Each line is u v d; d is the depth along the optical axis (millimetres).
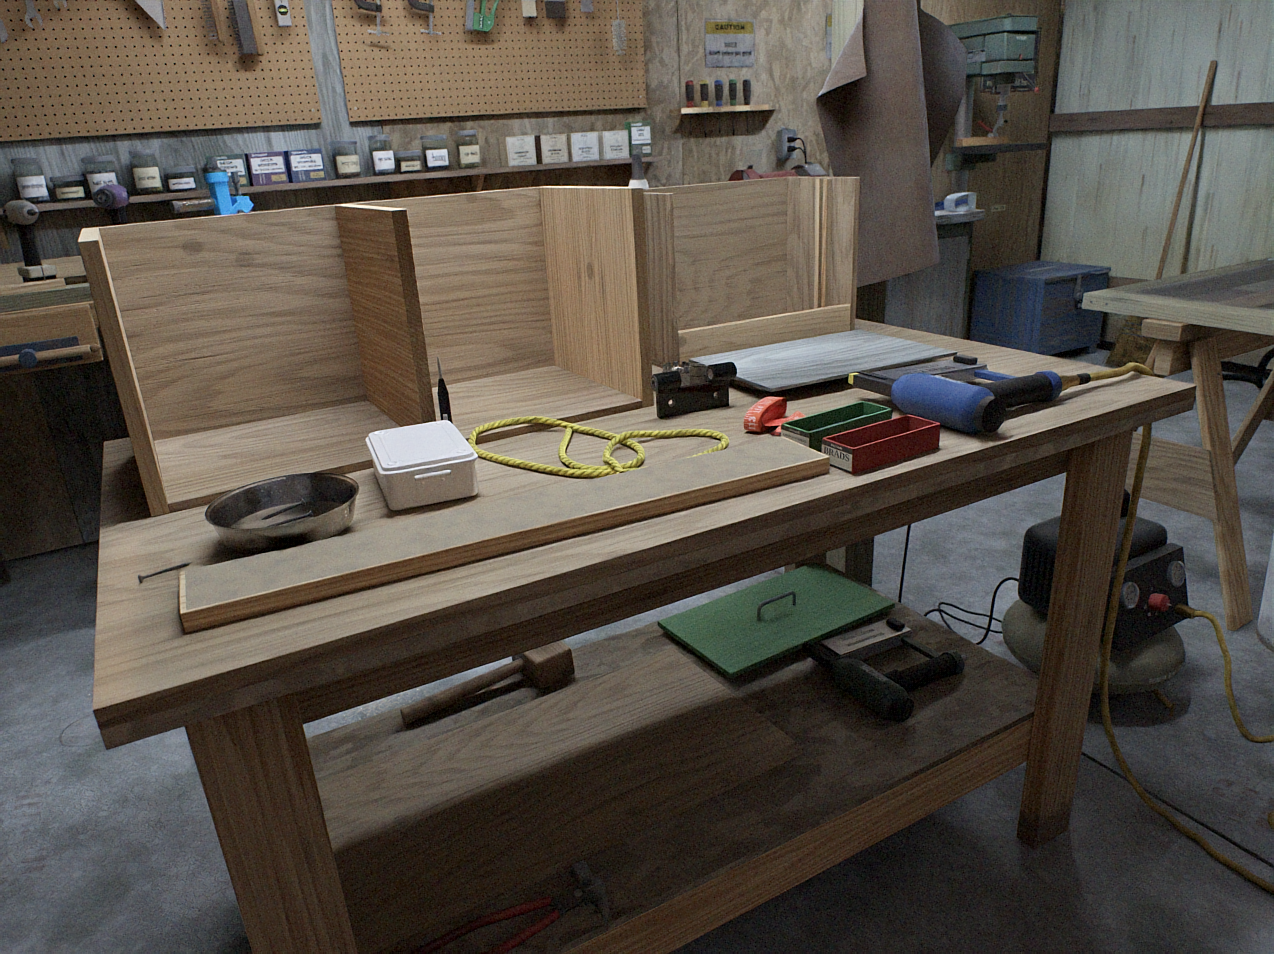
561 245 1363
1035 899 1380
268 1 2722
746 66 3615
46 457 2814
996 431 1071
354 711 1976
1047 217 4737
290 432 1210
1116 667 1716
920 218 1629
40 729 1975
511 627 882
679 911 1135
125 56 2586
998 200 4548
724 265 1639
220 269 1193
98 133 2611
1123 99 4234
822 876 1454
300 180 2844
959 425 1057
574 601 801
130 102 2626
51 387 2764
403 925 1077
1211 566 2355
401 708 1487
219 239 1182
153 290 1160
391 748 1427
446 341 1382
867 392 1264
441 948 1057
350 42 2868
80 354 2070
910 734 1380
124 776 1803
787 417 1147
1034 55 4372
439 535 831
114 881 1531
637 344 1228
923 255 1646
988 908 1371
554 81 3232
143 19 2580
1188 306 1925
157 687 647
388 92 2970
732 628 1668
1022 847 1483
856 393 1263
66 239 2668
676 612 2307
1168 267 4230
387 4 2887
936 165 4273
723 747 1361
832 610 1707
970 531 2654
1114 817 1531
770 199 1641
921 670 1470
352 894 1128
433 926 1077
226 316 1214
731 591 2396
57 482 2850
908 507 1118
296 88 2832
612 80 3337
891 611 1736
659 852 1182
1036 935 1318
